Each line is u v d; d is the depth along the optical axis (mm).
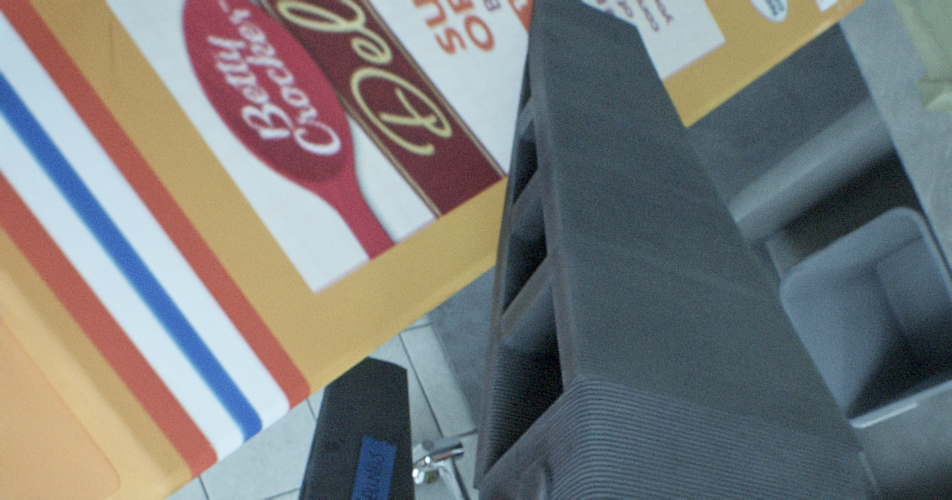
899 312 1448
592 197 83
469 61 98
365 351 80
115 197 68
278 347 74
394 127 88
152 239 70
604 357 68
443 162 91
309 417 1138
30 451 72
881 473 1558
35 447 72
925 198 498
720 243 88
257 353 73
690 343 74
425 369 1240
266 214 77
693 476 66
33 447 72
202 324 70
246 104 78
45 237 64
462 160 93
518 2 106
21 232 63
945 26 465
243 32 80
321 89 84
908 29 478
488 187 95
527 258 91
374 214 84
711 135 1079
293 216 78
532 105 96
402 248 85
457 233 90
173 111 73
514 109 100
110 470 67
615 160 90
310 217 79
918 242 1393
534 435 71
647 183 90
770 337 80
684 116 123
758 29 143
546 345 85
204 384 69
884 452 1542
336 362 77
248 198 76
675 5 128
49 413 67
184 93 74
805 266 1306
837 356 1366
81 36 70
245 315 73
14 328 64
